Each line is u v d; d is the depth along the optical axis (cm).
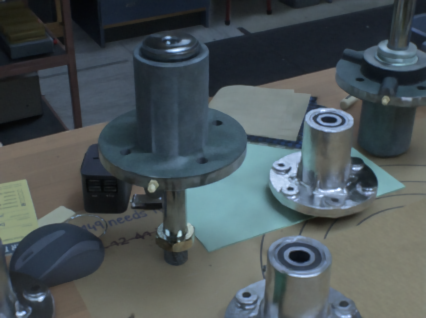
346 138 80.5
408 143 94.7
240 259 78.0
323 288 61.2
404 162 94.6
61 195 88.0
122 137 69.9
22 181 90.1
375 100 86.8
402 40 88.1
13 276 71.2
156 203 84.9
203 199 87.0
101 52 336.2
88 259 75.1
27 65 211.7
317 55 333.4
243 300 67.8
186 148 67.1
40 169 92.9
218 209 85.2
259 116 101.9
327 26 363.2
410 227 82.2
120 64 325.2
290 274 59.8
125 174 65.3
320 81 114.8
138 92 65.5
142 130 67.3
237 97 106.3
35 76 243.9
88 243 75.4
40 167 93.3
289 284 60.3
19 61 214.5
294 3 382.7
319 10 382.9
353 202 81.5
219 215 84.2
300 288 60.2
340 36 352.6
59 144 98.2
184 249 75.1
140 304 72.1
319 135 80.0
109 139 69.6
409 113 91.6
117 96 298.7
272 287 61.8
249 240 80.7
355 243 79.7
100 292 73.5
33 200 87.1
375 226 82.3
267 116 101.9
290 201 81.9
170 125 65.5
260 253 78.8
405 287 73.8
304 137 82.2
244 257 78.2
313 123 81.0
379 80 88.8
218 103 104.7
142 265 77.1
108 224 83.1
